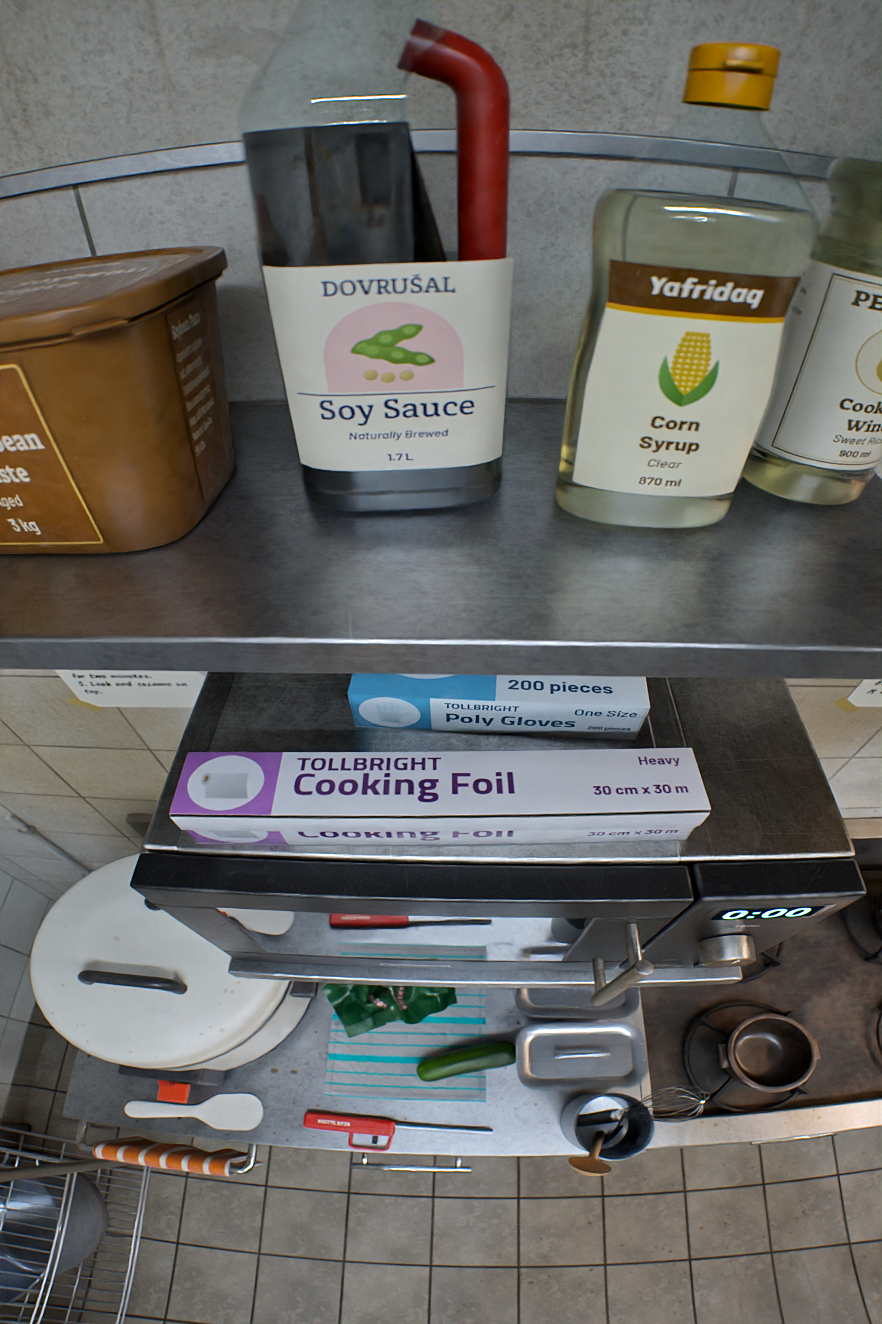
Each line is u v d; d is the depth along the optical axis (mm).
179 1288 1138
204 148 314
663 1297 1128
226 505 366
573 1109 792
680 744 474
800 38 259
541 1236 1254
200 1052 716
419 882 400
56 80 279
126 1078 880
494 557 325
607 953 515
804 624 288
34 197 335
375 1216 1294
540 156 326
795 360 307
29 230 354
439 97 300
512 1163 1393
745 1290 1126
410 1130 839
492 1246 1238
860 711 815
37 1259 1041
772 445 347
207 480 348
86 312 215
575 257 381
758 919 428
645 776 393
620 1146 786
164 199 346
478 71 198
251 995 759
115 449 276
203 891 396
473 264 244
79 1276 1026
